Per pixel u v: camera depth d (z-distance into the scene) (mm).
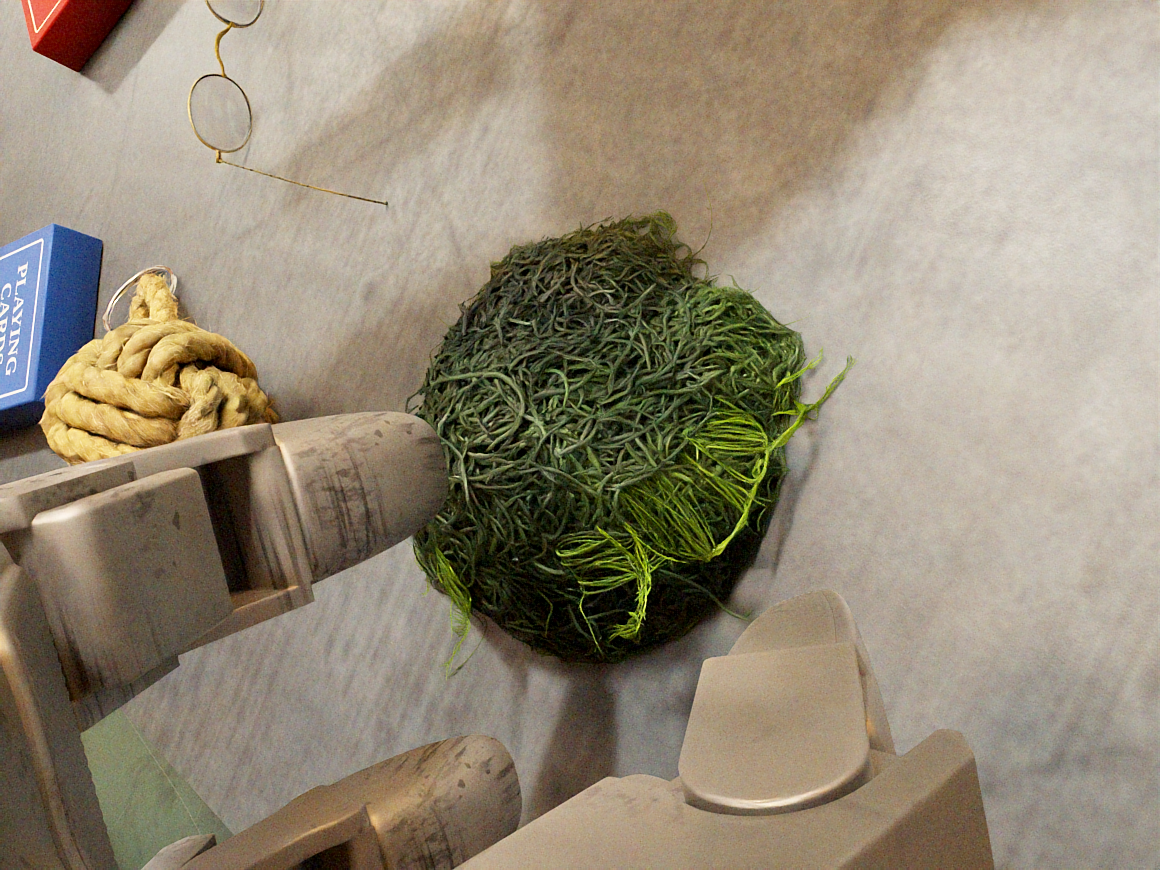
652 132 229
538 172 247
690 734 79
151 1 377
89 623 102
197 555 118
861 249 195
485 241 254
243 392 259
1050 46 181
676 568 189
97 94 388
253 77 328
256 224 312
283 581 137
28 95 424
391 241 274
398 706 242
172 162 348
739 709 81
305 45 315
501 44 263
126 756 304
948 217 186
